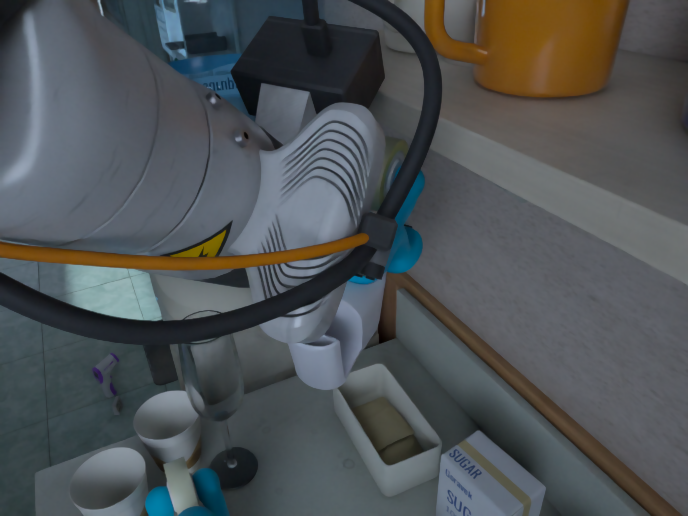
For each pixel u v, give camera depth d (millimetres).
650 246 191
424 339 756
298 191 198
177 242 183
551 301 549
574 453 543
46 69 124
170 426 661
